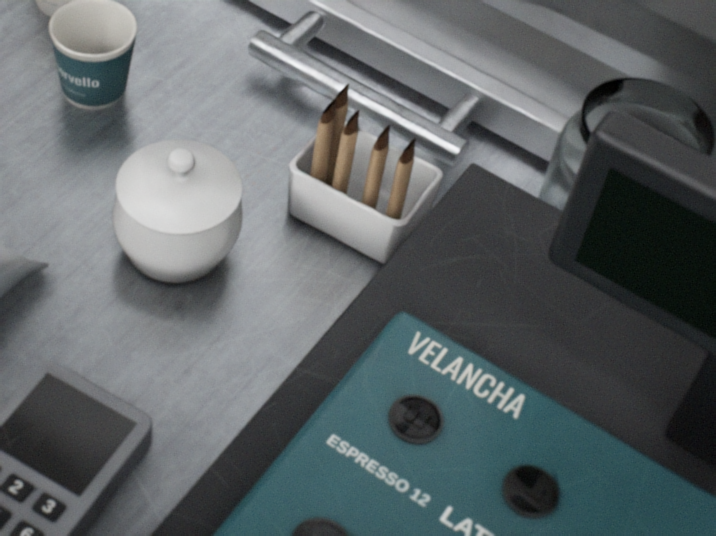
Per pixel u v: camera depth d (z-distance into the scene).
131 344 0.880
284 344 0.893
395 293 0.795
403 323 0.750
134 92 1.038
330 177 0.961
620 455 0.706
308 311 0.913
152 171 0.890
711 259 0.639
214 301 0.911
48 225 0.940
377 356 0.733
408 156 0.881
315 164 0.929
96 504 0.783
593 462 0.701
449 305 0.793
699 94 0.936
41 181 0.967
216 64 1.069
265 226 0.960
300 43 1.057
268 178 0.992
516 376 0.764
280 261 0.940
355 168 0.989
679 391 0.768
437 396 0.719
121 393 0.854
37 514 0.767
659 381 0.772
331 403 0.709
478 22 1.014
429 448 0.697
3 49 1.055
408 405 0.714
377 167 0.900
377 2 1.058
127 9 1.010
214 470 0.703
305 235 0.958
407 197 0.977
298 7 1.085
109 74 0.994
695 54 0.917
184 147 0.910
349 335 0.771
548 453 0.702
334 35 1.079
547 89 1.009
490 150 1.035
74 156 0.987
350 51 1.079
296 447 0.689
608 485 0.693
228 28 1.099
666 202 0.635
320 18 1.074
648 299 0.677
